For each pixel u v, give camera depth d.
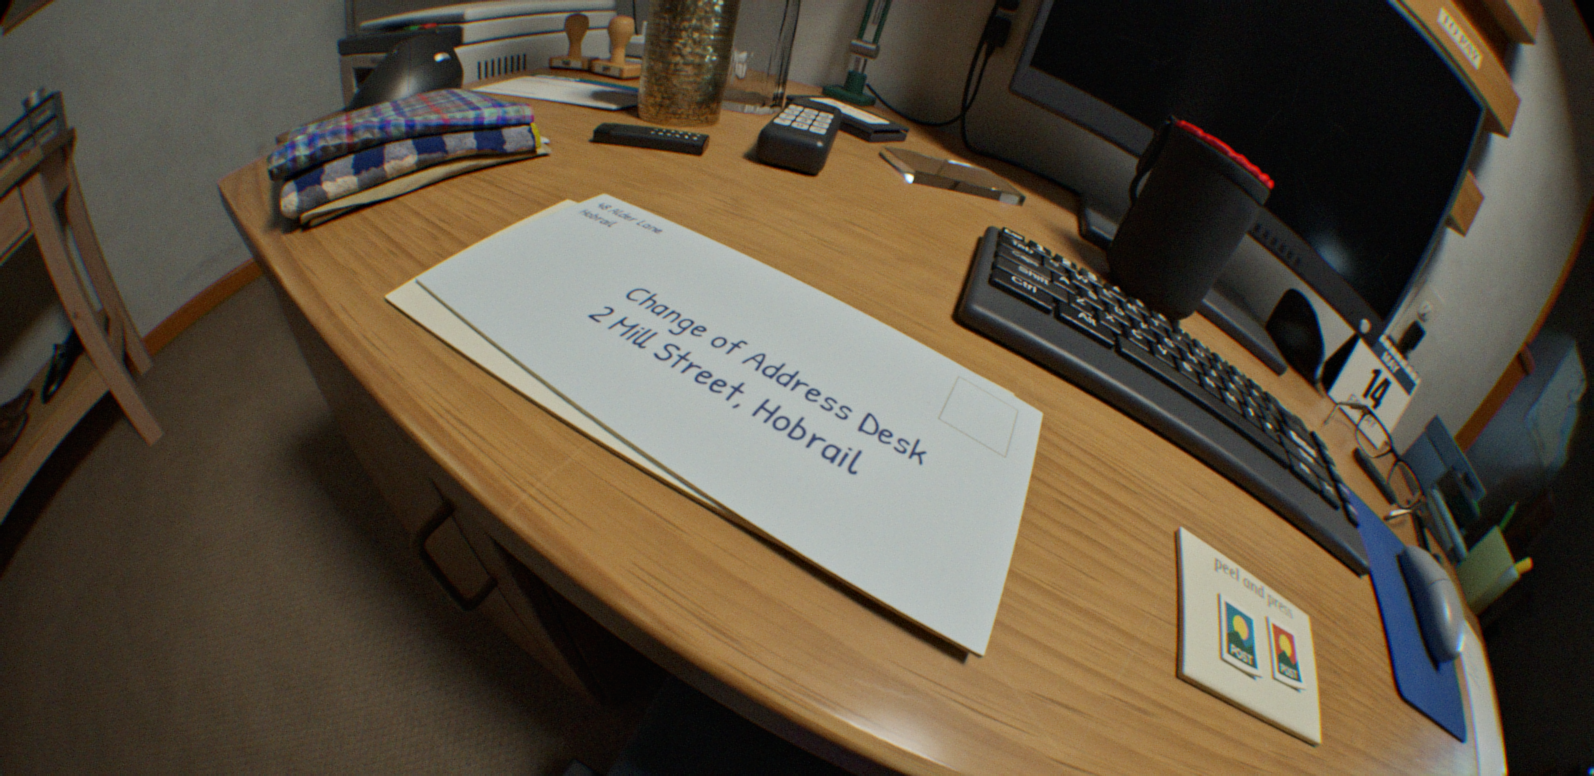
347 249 0.161
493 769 0.545
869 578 0.111
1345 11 0.143
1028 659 0.109
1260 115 0.260
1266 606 0.130
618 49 0.431
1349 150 0.216
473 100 0.228
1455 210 0.182
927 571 0.116
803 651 0.101
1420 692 0.098
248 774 0.333
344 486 0.768
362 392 0.128
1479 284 0.208
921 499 0.132
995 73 0.512
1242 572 0.140
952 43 0.511
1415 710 0.093
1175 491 0.169
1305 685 0.102
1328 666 0.115
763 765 0.325
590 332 0.150
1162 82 0.300
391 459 0.283
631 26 0.414
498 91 0.366
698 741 0.328
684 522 0.117
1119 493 0.159
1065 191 0.525
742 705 0.103
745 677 0.095
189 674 0.367
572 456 0.122
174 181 0.596
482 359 0.134
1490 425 0.572
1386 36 0.123
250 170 0.210
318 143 0.148
